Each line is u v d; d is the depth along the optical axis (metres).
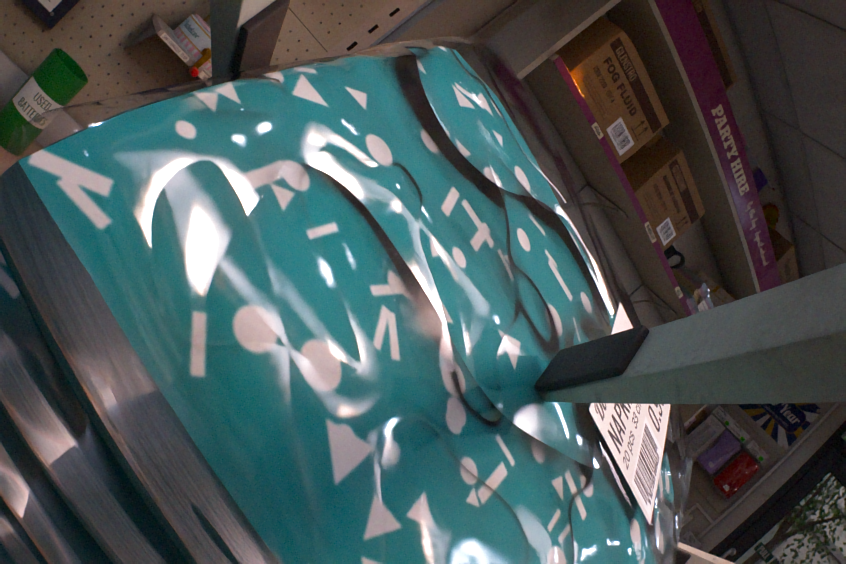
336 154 0.127
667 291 2.255
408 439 0.112
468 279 0.146
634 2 1.617
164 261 0.091
